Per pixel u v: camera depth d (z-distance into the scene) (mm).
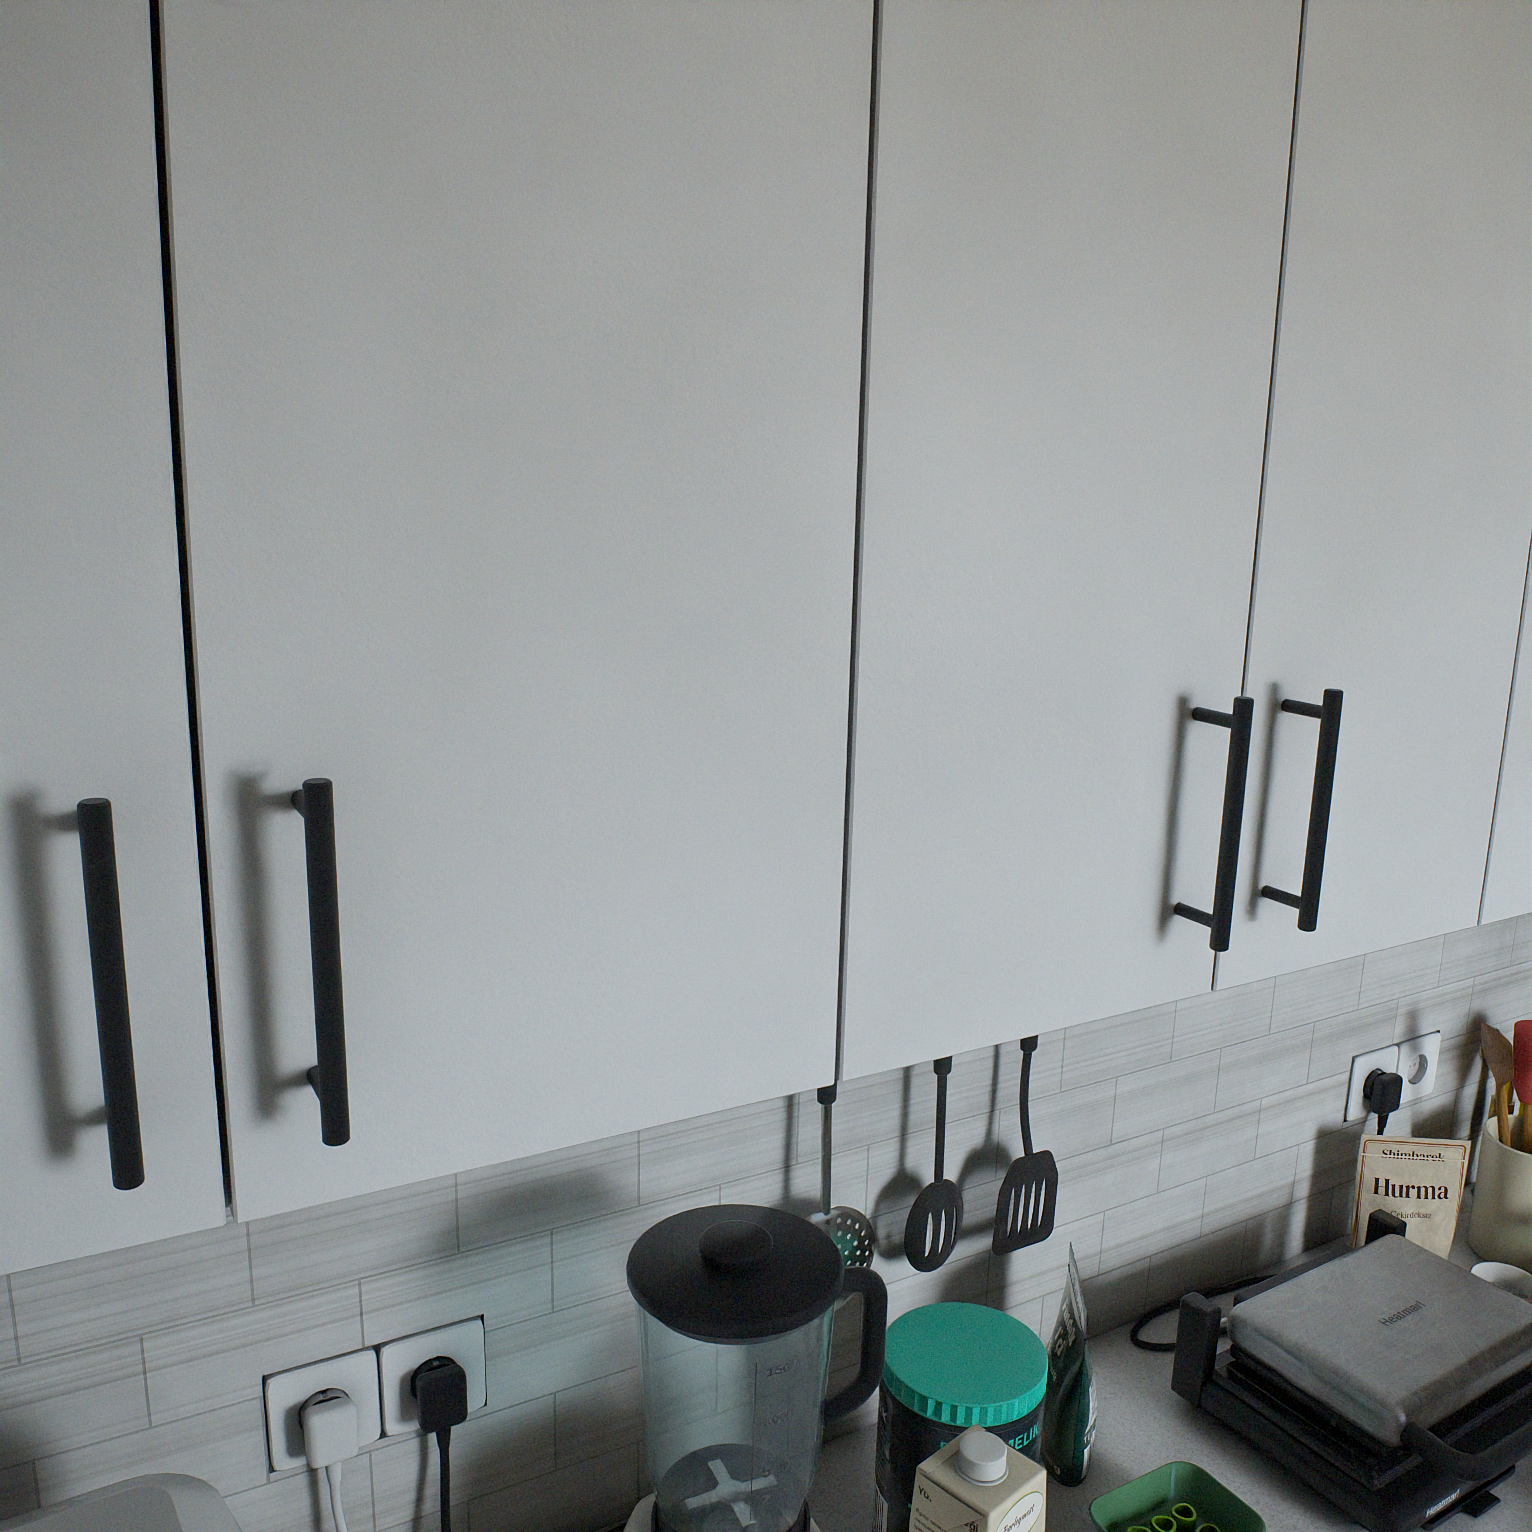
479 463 594
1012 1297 1354
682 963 698
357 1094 624
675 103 606
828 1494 1200
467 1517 1083
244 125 521
